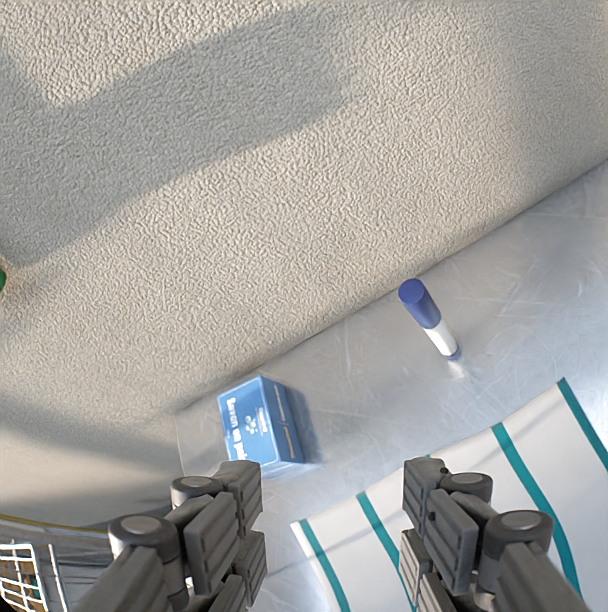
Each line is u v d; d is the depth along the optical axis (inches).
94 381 15.51
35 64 5.55
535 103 10.58
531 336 12.98
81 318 12.27
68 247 9.85
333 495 14.04
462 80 9.44
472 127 10.93
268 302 14.88
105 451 22.16
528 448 11.38
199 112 8.32
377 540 12.41
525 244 14.46
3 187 7.43
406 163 11.49
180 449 18.55
